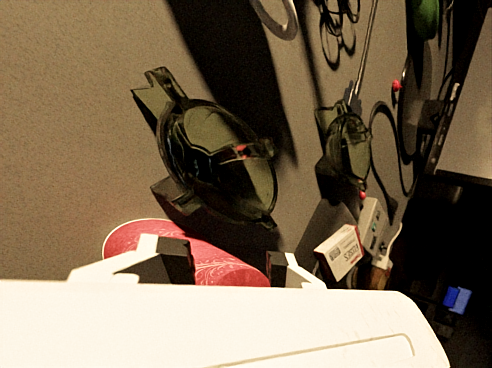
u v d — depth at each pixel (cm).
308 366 7.1
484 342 324.1
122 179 14.9
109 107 13.4
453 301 301.2
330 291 10.2
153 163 15.9
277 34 18.0
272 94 21.4
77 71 12.1
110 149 14.0
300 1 20.7
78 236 14.1
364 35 28.8
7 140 11.1
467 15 205.2
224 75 17.7
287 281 12.0
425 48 41.2
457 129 41.8
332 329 8.5
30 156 11.8
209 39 16.2
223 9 16.3
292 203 27.9
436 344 11.3
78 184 13.4
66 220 13.5
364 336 9.1
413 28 36.5
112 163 14.3
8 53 10.4
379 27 30.6
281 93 22.1
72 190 13.3
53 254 13.5
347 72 28.4
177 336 5.6
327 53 25.0
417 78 41.9
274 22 17.6
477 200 323.6
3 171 11.3
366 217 42.3
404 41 36.6
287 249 29.9
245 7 17.4
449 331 286.8
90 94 12.7
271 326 7.2
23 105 11.2
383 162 44.1
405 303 12.8
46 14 10.9
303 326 7.9
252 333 6.7
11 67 10.6
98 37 12.3
